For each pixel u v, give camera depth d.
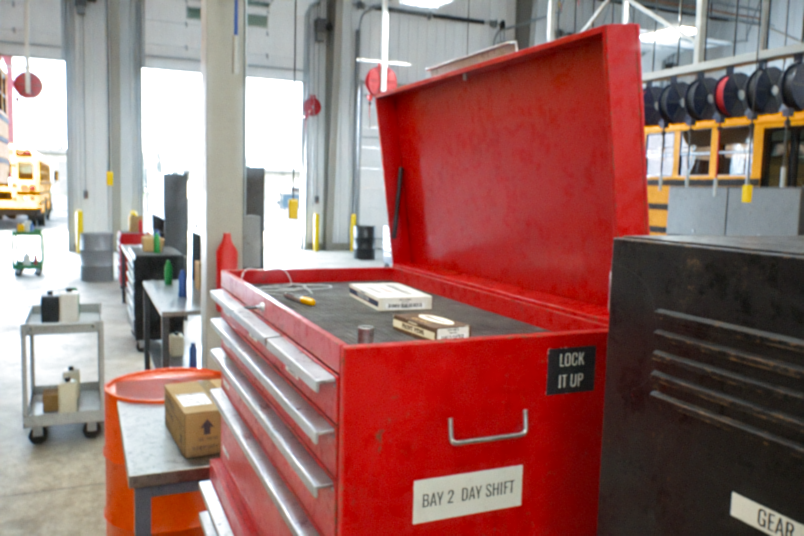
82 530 3.742
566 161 1.438
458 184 1.867
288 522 1.234
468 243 1.867
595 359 1.247
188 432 2.462
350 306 1.674
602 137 1.328
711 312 0.881
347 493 1.083
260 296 1.557
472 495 1.173
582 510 1.270
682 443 0.927
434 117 1.933
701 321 0.888
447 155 1.898
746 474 0.838
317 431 1.084
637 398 1.002
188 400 2.594
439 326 1.292
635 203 1.248
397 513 1.121
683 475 0.926
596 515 1.284
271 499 1.482
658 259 0.961
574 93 1.382
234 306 1.715
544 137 1.493
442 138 1.909
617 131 1.217
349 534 1.092
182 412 2.483
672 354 0.940
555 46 1.319
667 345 0.948
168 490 2.394
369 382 1.079
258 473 1.446
